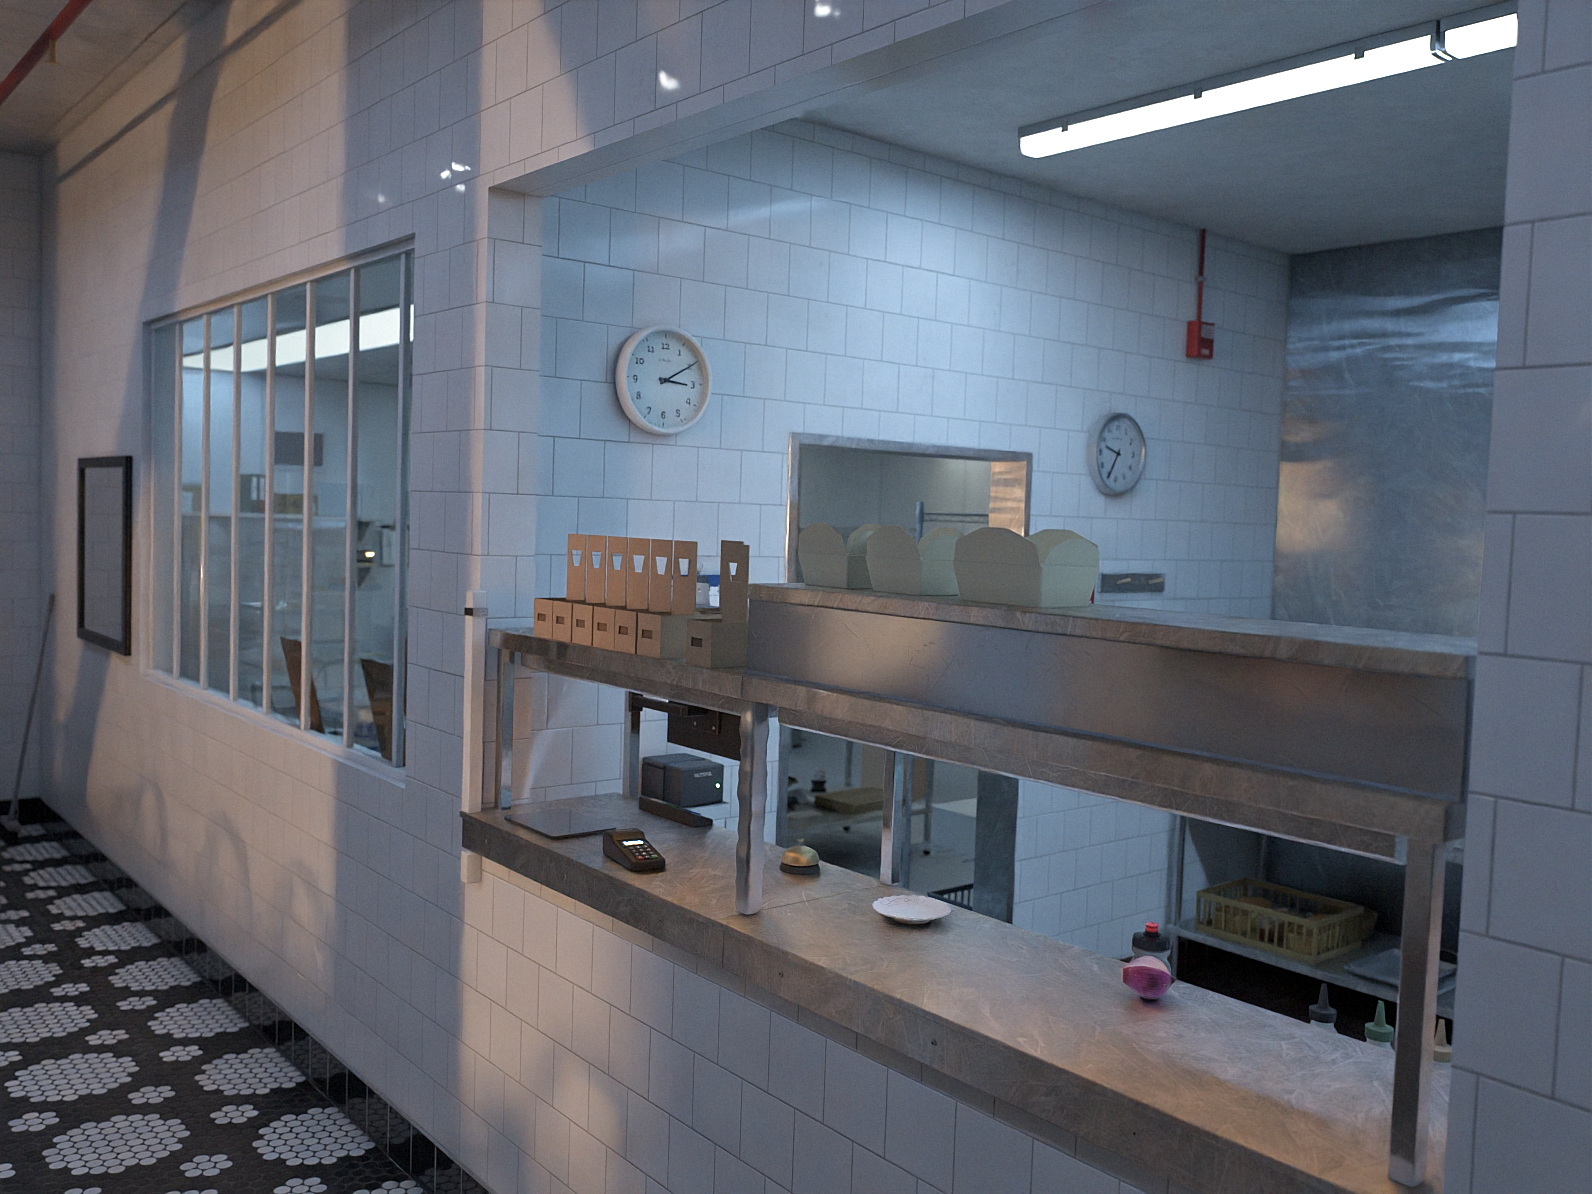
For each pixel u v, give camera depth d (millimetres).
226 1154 3779
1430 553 5284
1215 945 5241
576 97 2966
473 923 3392
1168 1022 2079
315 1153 3802
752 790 2537
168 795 5490
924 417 4420
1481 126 3855
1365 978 4843
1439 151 4119
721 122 2678
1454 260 5201
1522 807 1460
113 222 6079
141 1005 4856
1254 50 3307
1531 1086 1455
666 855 2983
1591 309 1402
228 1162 3734
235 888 4841
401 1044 3739
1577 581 1415
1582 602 1412
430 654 3569
